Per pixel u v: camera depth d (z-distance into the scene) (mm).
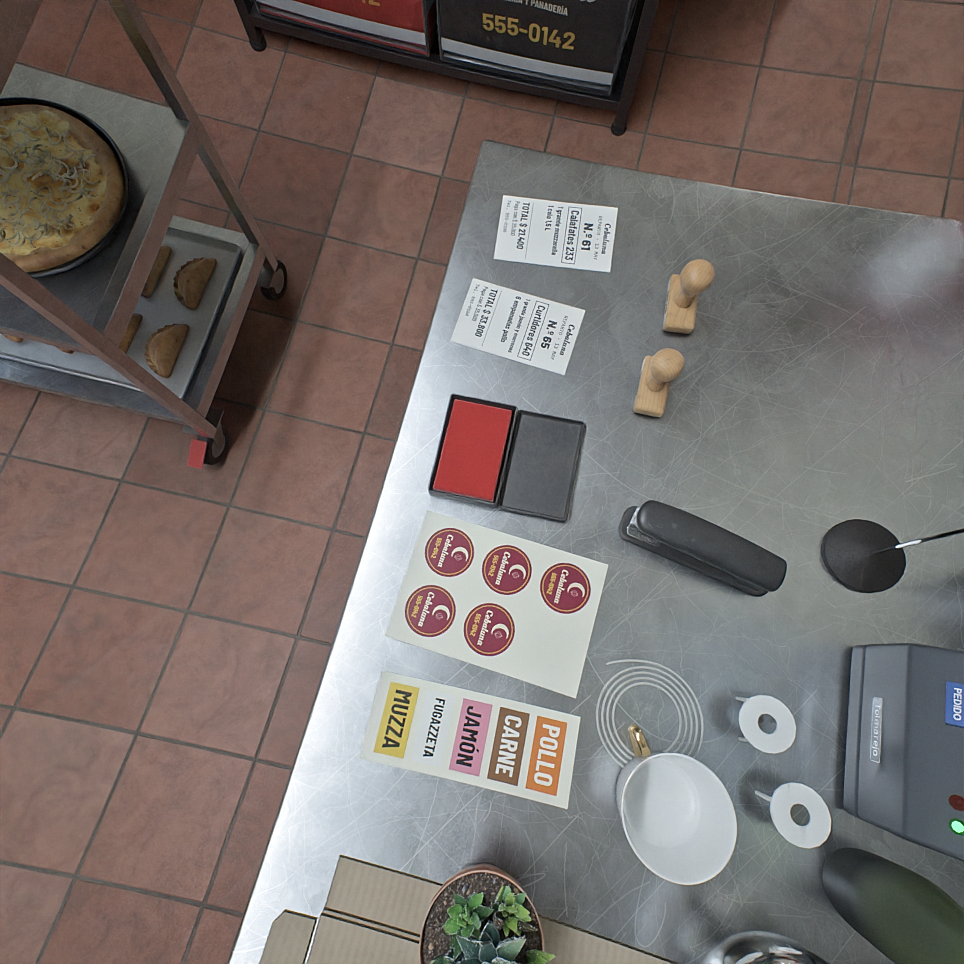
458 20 1690
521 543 662
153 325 1477
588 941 575
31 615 1536
